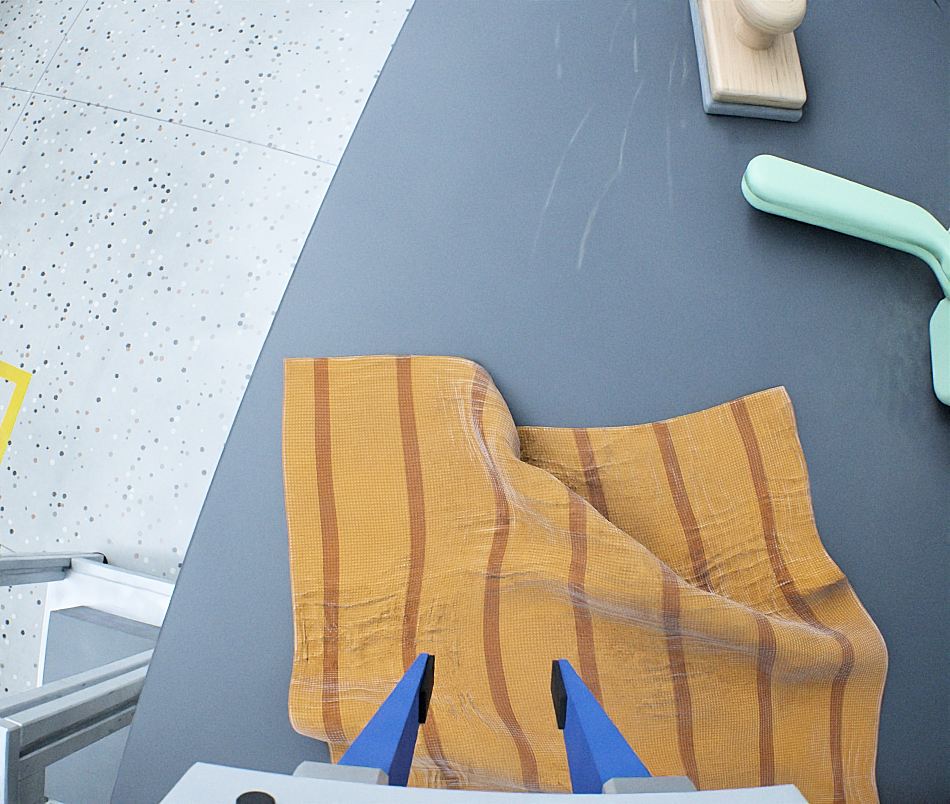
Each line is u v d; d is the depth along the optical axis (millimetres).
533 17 411
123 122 1410
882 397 366
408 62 408
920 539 352
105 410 1307
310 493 367
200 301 1335
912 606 347
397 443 371
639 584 323
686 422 367
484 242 388
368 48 1414
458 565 359
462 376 366
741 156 392
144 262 1353
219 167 1381
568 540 339
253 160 1380
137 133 1404
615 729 164
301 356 381
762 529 357
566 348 377
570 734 186
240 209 1363
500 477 353
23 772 388
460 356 378
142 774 347
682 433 366
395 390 375
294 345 382
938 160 389
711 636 328
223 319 1327
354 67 1407
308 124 1388
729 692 342
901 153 390
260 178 1372
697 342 375
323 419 374
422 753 325
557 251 385
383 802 105
